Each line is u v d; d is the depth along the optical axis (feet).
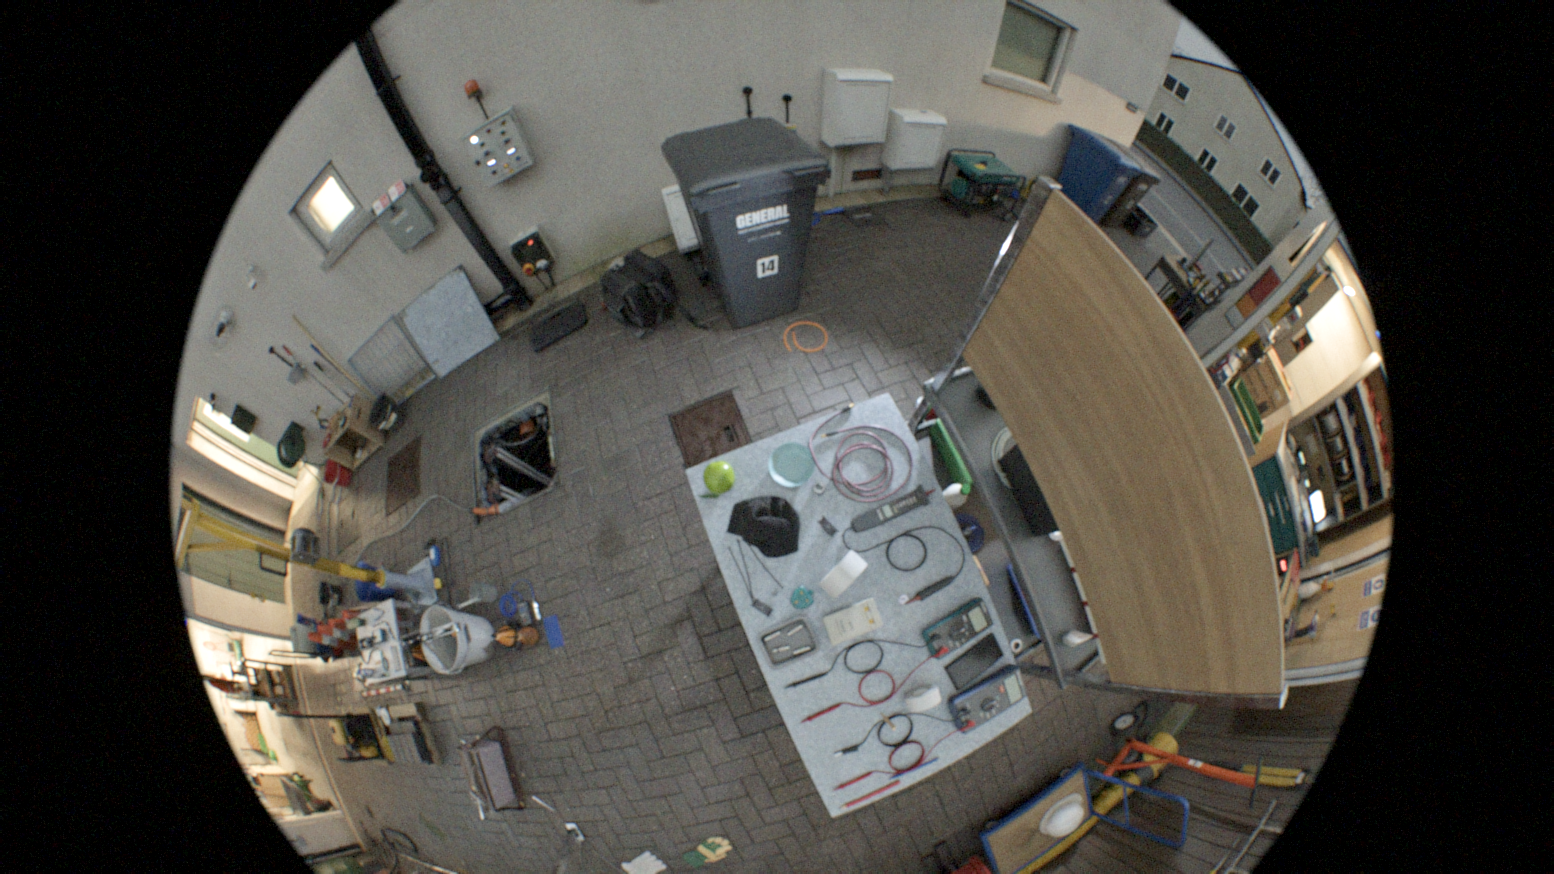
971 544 3.957
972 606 2.747
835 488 3.226
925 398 3.371
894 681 2.725
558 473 6.262
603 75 3.627
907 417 6.302
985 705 2.431
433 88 1.837
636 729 4.839
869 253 7.597
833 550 3.069
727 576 3.023
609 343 6.974
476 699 4.837
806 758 2.544
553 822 4.123
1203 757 2.571
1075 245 1.241
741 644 5.269
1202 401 0.897
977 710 2.441
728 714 4.941
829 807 2.384
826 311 7.036
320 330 3.814
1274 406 3.166
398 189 3.001
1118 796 3.378
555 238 6.556
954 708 2.487
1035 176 8.757
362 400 5.765
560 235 6.558
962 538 3.063
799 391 6.489
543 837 3.969
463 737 4.533
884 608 2.913
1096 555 1.852
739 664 5.180
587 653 5.209
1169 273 4.532
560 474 6.139
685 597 5.490
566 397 6.623
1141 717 4.294
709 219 4.250
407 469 6.315
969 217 8.168
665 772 4.613
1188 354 0.897
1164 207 10.903
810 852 4.112
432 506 6.004
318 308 3.392
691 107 5.037
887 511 3.065
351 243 3.101
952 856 3.802
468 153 3.356
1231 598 0.834
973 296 7.210
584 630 5.330
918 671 2.740
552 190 5.449
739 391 6.517
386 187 2.842
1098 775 3.356
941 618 2.866
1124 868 1.858
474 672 4.997
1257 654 0.607
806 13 3.389
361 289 4.129
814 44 4.171
